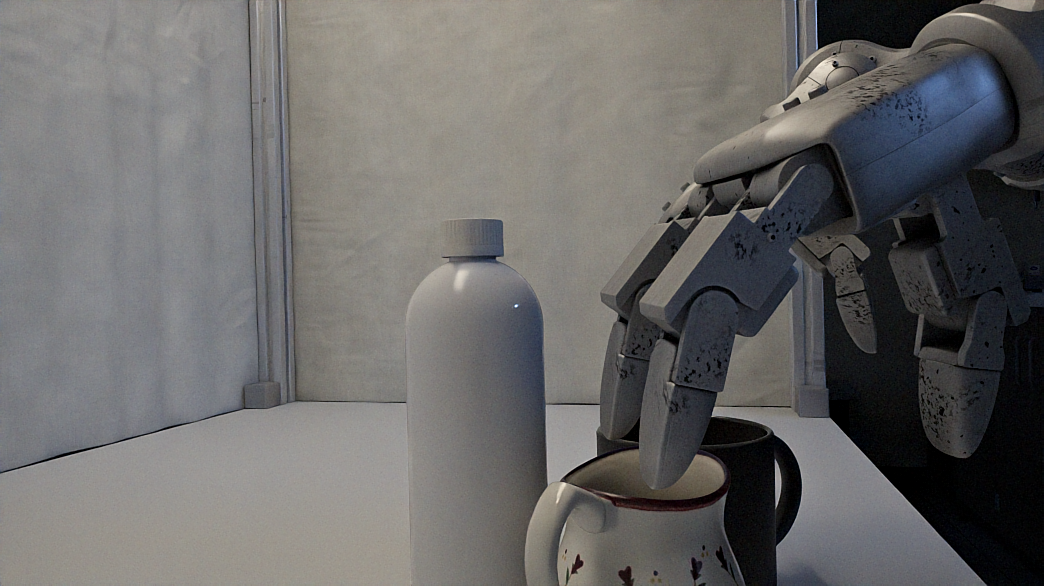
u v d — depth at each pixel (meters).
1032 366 2.102
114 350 0.877
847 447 0.749
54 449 0.803
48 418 0.795
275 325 1.143
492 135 1.110
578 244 1.082
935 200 0.237
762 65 1.015
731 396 1.028
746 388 1.024
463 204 1.117
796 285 0.961
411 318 0.326
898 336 3.387
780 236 0.202
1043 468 2.133
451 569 0.313
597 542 0.256
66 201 0.827
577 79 1.079
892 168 0.203
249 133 1.147
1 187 0.744
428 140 1.131
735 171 0.231
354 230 1.156
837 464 0.680
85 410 0.843
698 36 1.032
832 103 0.210
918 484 3.369
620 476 0.303
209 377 1.046
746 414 0.955
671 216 0.410
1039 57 0.220
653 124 1.046
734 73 1.024
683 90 1.038
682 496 0.295
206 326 1.041
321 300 1.176
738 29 1.022
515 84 1.097
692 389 0.203
